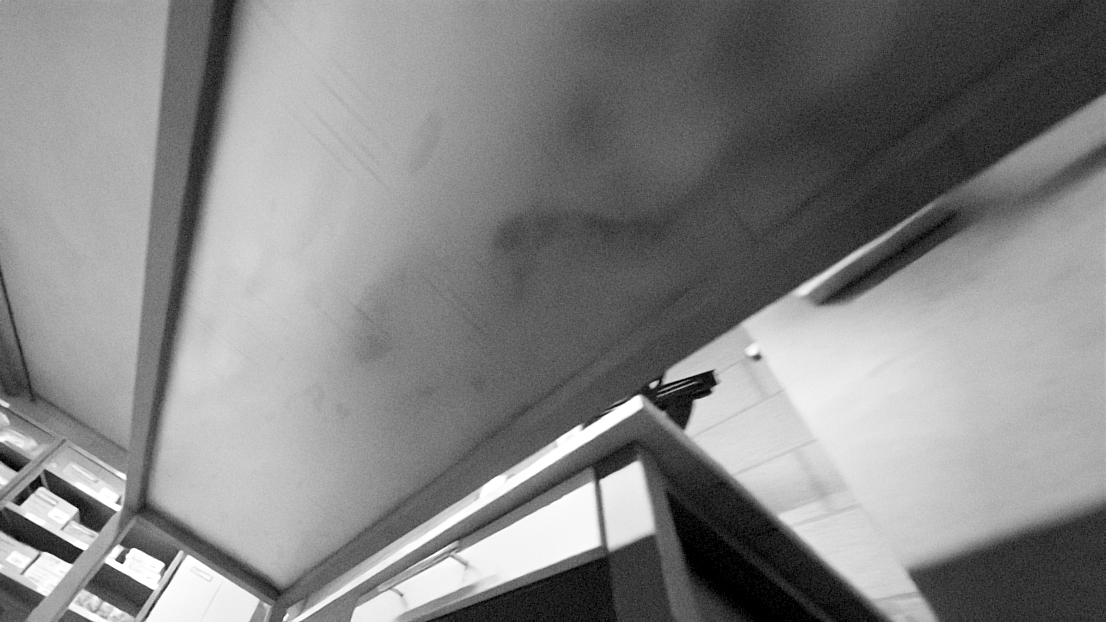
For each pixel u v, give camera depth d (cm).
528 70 21.7
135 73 126.0
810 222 20.8
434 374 36.5
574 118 22.3
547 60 21.2
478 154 24.8
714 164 21.8
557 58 21.0
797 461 65.5
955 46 17.1
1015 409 19.8
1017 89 16.0
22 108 145.5
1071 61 15.2
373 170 27.2
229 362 44.0
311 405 44.4
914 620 46.8
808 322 31.4
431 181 26.5
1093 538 16.4
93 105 136.7
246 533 71.6
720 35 18.9
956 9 16.5
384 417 42.1
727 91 19.9
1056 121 16.2
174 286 37.3
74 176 157.2
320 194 29.3
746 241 23.5
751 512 37.6
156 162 29.3
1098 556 16.1
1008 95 16.2
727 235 23.6
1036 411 19.2
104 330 212.9
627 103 21.3
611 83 21.0
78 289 198.5
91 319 210.3
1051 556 17.0
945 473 20.9
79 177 156.8
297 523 63.2
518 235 27.0
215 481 62.7
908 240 27.3
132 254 173.5
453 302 31.5
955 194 26.4
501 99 22.8
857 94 18.7
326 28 23.1
